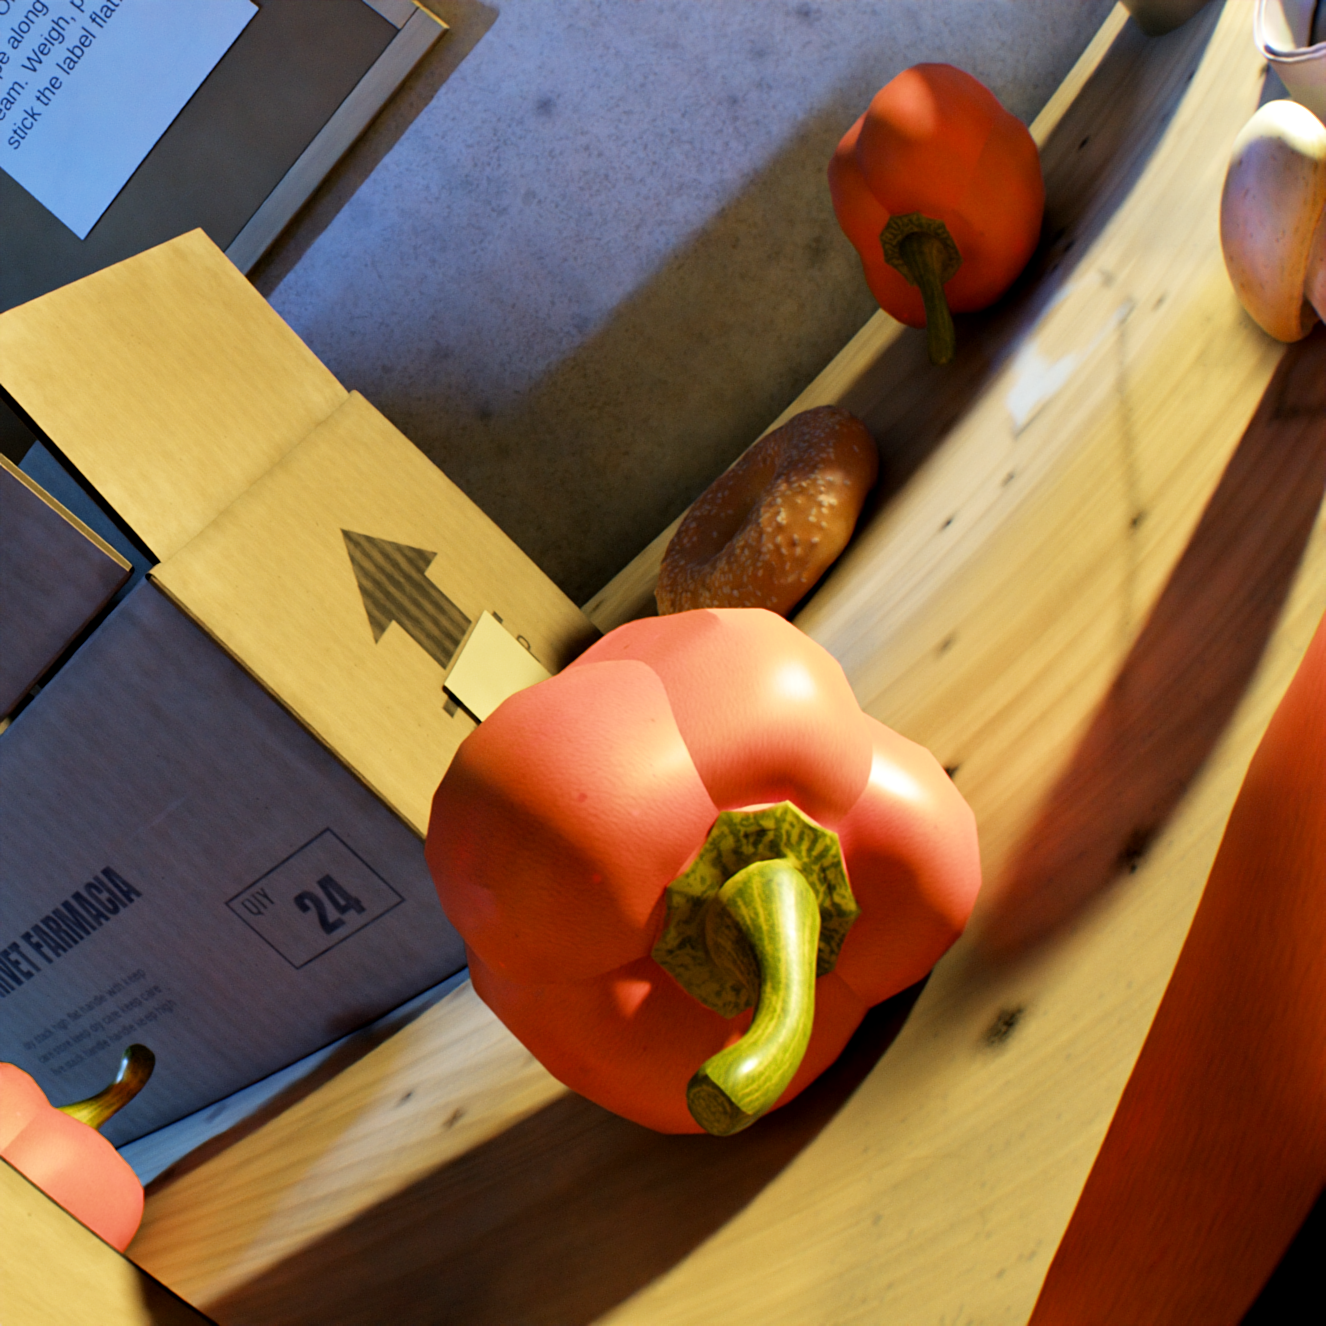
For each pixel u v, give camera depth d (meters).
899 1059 0.125
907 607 0.228
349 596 0.345
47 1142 0.305
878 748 0.137
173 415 0.352
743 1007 0.133
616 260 0.475
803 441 0.299
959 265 0.277
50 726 0.342
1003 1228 0.080
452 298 0.516
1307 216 0.091
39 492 0.312
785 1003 0.113
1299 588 0.091
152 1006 0.367
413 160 0.503
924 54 0.372
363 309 0.537
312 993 0.332
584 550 0.524
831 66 0.397
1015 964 0.115
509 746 0.157
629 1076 0.134
